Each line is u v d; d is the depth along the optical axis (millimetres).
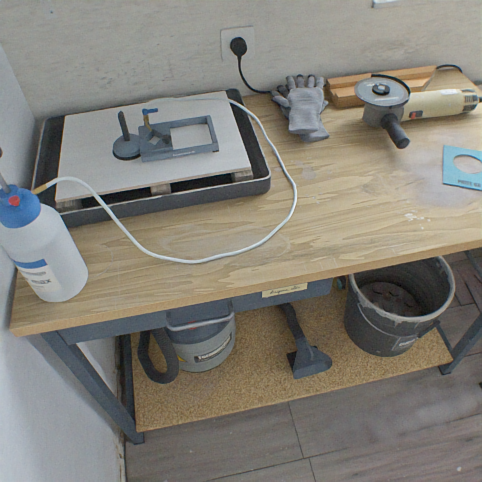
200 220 874
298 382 1395
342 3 1041
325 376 1404
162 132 934
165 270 797
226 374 1422
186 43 1042
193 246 832
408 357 1432
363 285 1552
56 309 752
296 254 809
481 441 1362
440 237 822
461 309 1678
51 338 818
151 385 1407
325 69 1172
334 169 957
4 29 929
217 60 1092
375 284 1517
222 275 785
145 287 775
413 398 1463
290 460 1356
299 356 1365
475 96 1029
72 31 964
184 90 1137
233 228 857
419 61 1209
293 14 1039
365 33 1113
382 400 1466
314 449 1374
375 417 1430
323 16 1057
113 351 1527
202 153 920
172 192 923
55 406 906
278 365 1435
